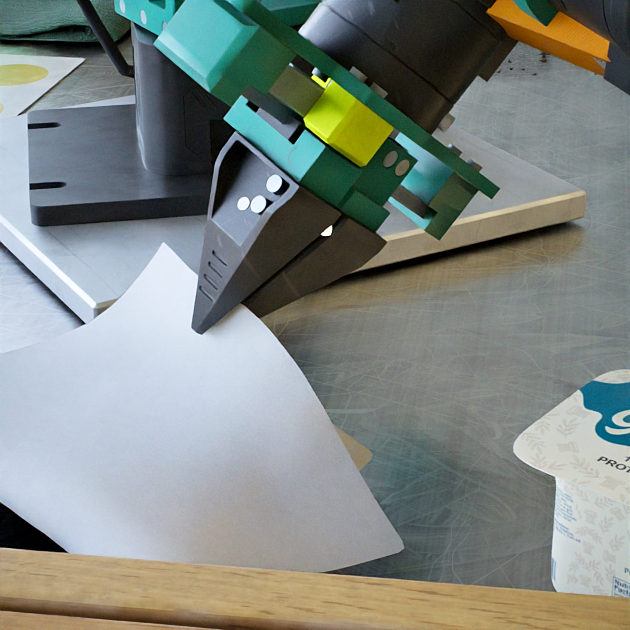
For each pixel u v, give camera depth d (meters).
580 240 0.713
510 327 0.637
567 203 0.721
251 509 0.494
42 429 0.518
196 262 0.661
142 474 0.496
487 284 0.673
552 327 0.637
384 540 0.500
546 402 0.583
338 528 0.498
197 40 0.474
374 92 0.504
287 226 0.522
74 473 0.494
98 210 0.698
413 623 0.351
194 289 0.555
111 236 0.686
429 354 0.618
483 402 0.584
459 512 0.519
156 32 0.708
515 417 0.574
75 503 0.482
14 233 0.694
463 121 0.856
